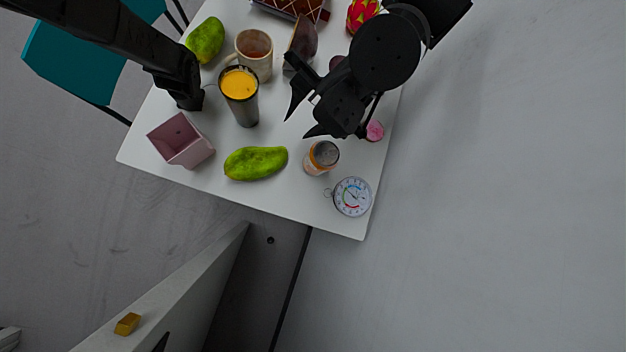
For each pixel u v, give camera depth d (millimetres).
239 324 1049
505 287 196
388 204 484
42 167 881
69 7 132
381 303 380
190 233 1043
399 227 414
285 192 464
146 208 1000
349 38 557
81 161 936
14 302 788
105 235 933
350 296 497
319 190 484
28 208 845
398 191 463
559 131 190
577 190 162
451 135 357
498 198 238
